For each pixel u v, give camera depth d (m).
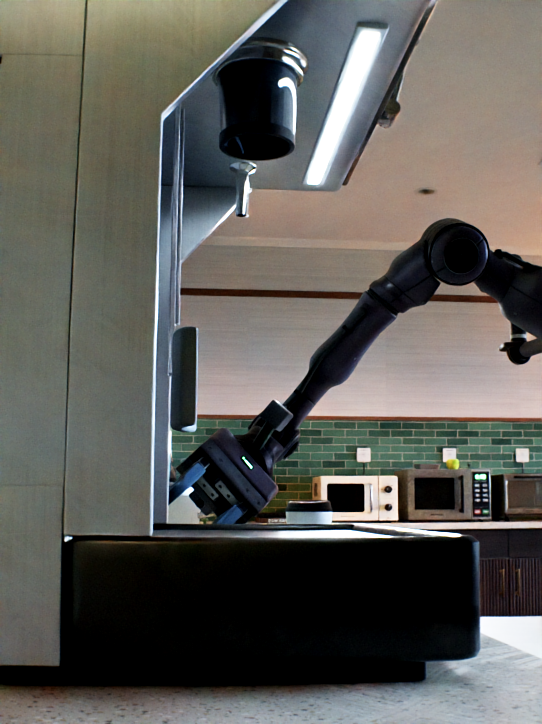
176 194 0.637
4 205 0.530
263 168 0.887
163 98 0.549
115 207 0.536
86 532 0.506
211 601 0.506
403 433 5.938
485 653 0.616
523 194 5.131
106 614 0.500
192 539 0.513
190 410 0.595
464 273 1.014
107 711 0.439
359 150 0.856
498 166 4.708
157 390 0.900
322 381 1.053
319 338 5.994
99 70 0.548
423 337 6.060
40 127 0.539
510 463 5.973
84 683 0.505
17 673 0.502
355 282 6.076
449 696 0.477
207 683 0.511
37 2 0.552
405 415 5.968
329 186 0.937
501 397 6.047
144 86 0.549
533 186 4.997
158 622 0.502
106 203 0.536
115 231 0.534
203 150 0.841
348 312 6.039
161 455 0.890
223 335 5.939
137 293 0.529
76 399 0.517
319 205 5.366
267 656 0.504
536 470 5.982
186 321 5.931
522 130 4.239
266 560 0.513
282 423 0.952
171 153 0.848
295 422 1.069
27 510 0.505
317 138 0.805
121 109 0.546
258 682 0.514
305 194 5.175
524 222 5.646
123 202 0.537
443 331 6.080
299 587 0.512
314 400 1.063
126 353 0.523
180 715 0.434
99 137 0.542
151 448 0.517
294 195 5.193
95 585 0.502
